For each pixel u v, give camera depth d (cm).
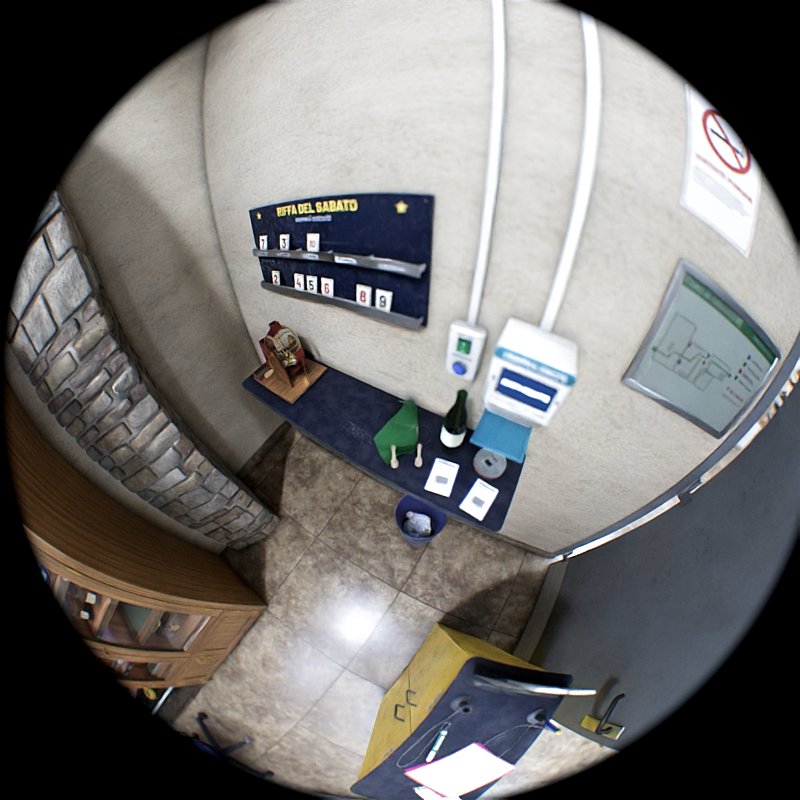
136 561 37.4
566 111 19.2
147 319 70.9
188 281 84.7
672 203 19.2
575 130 21.3
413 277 59.3
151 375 81.3
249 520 116.5
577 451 68.3
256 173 55.4
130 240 46.1
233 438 146.6
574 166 26.6
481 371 69.4
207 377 115.8
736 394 25.8
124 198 31.9
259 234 73.3
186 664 35.9
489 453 77.7
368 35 14.8
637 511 67.2
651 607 33.6
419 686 48.9
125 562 31.0
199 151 50.4
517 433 67.6
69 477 23.8
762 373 17.4
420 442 83.2
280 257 76.5
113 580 20.0
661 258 27.3
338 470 175.9
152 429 56.3
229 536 113.5
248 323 125.8
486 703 27.1
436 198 44.1
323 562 130.3
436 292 60.4
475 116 27.7
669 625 21.6
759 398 19.9
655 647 19.9
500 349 46.8
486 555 136.1
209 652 54.0
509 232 42.3
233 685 52.9
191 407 110.1
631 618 38.3
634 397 47.6
